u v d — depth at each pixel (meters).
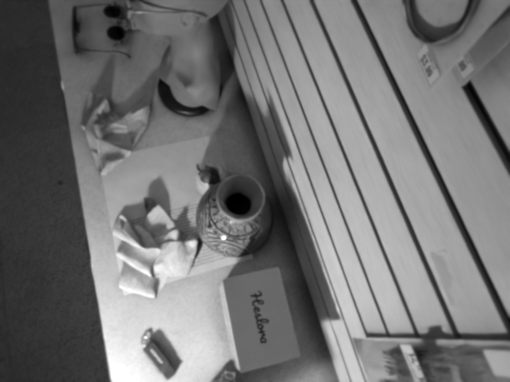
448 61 0.252
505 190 0.291
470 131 0.310
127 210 0.877
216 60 0.882
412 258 0.430
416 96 0.362
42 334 1.562
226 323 0.782
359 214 0.528
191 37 0.774
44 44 2.034
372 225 0.505
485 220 0.316
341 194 0.568
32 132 1.856
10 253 1.652
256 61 0.820
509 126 0.275
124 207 0.879
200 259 0.861
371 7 0.397
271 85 0.761
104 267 0.828
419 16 0.269
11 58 1.979
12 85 1.927
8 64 1.965
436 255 0.388
